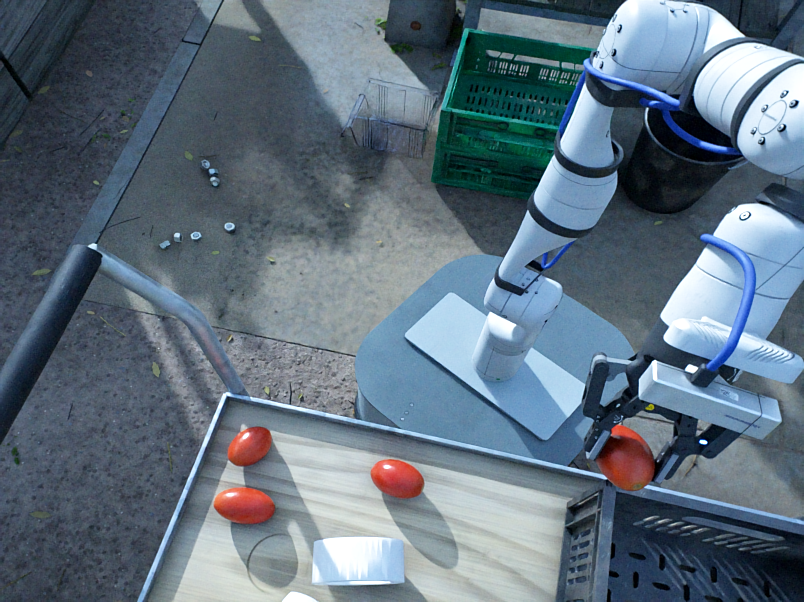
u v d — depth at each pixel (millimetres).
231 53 2095
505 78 1847
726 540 819
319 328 1682
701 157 1865
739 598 843
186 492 869
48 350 576
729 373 531
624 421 1587
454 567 850
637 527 863
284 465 904
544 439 1242
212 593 833
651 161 1698
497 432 1257
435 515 878
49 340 577
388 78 2064
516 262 966
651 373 498
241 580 840
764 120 473
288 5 2192
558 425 1255
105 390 1598
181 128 1961
